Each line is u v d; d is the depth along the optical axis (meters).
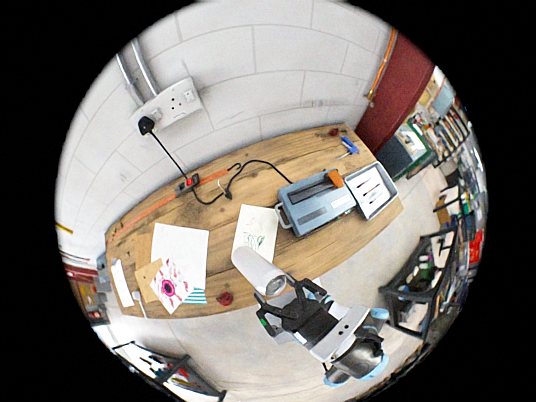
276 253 0.464
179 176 0.593
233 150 0.629
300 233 0.409
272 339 0.957
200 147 0.512
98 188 0.256
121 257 0.419
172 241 0.467
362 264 1.202
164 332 0.847
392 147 0.737
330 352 0.074
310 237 0.480
